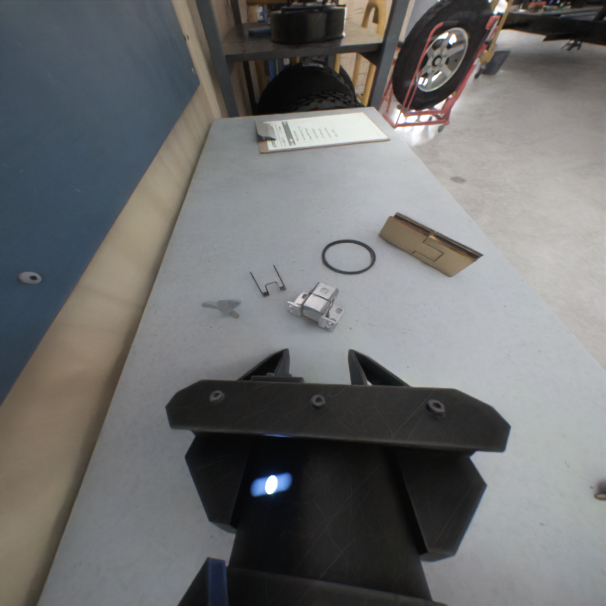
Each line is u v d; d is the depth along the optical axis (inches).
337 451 2.55
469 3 63.56
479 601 4.90
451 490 2.51
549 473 6.06
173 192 14.55
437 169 77.55
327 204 13.70
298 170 16.30
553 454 6.29
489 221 60.66
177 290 10.37
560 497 5.78
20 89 5.95
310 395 2.74
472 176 73.92
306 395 2.75
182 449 6.78
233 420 2.48
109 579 5.35
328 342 8.53
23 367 5.43
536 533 5.44
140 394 7.77
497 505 5.75
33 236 5.92
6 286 5.26
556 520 5.55
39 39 6.57
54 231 6.46
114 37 9.76
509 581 5.04
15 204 5.59
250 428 2.37
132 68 10.80
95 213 7.90
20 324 5.45
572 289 47.04
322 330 8.84
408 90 78.02
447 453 2.86
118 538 5.74
